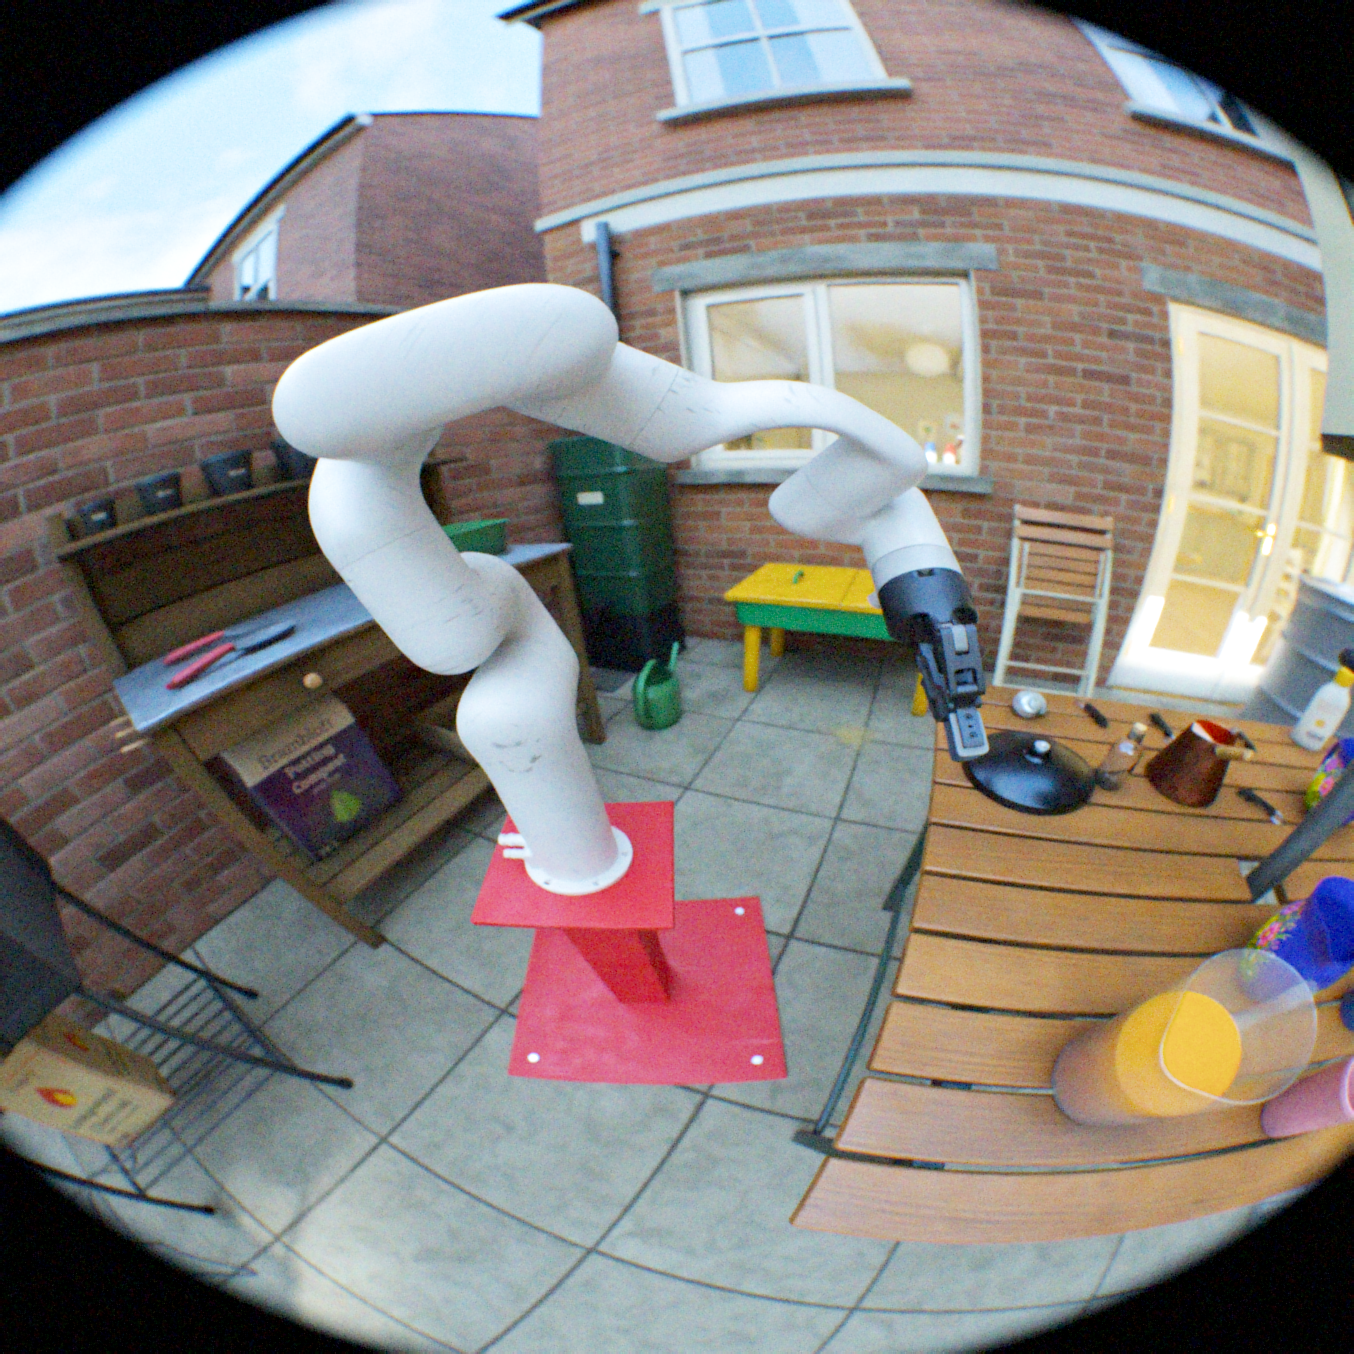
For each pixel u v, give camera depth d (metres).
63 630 0.548
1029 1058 0.191
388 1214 0.246
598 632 2.245
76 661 0.586
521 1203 0.340
